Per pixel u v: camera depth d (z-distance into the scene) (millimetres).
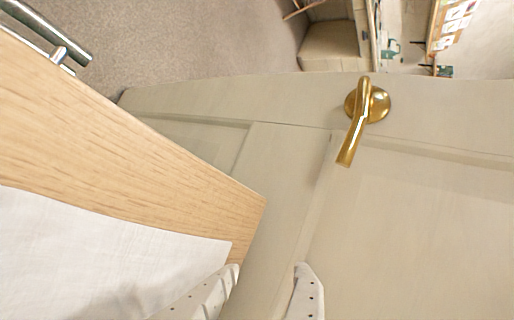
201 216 152
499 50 1425
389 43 1860
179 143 457
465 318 139
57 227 74
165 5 885
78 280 82
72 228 80
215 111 432
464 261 154
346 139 208
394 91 258
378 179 233
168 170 122
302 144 301
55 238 73
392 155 241
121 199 101
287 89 357
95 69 717
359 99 213
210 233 163
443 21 1338
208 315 74
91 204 88
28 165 63
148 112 602
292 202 275
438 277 160
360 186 241
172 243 132
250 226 211
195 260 152
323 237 245
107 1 670
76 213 81
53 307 73
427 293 160
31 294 66
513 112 171
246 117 379
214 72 1246
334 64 1862
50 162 70
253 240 281
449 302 148
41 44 537
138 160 105
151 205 116
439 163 206
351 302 195
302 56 2003
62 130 72
